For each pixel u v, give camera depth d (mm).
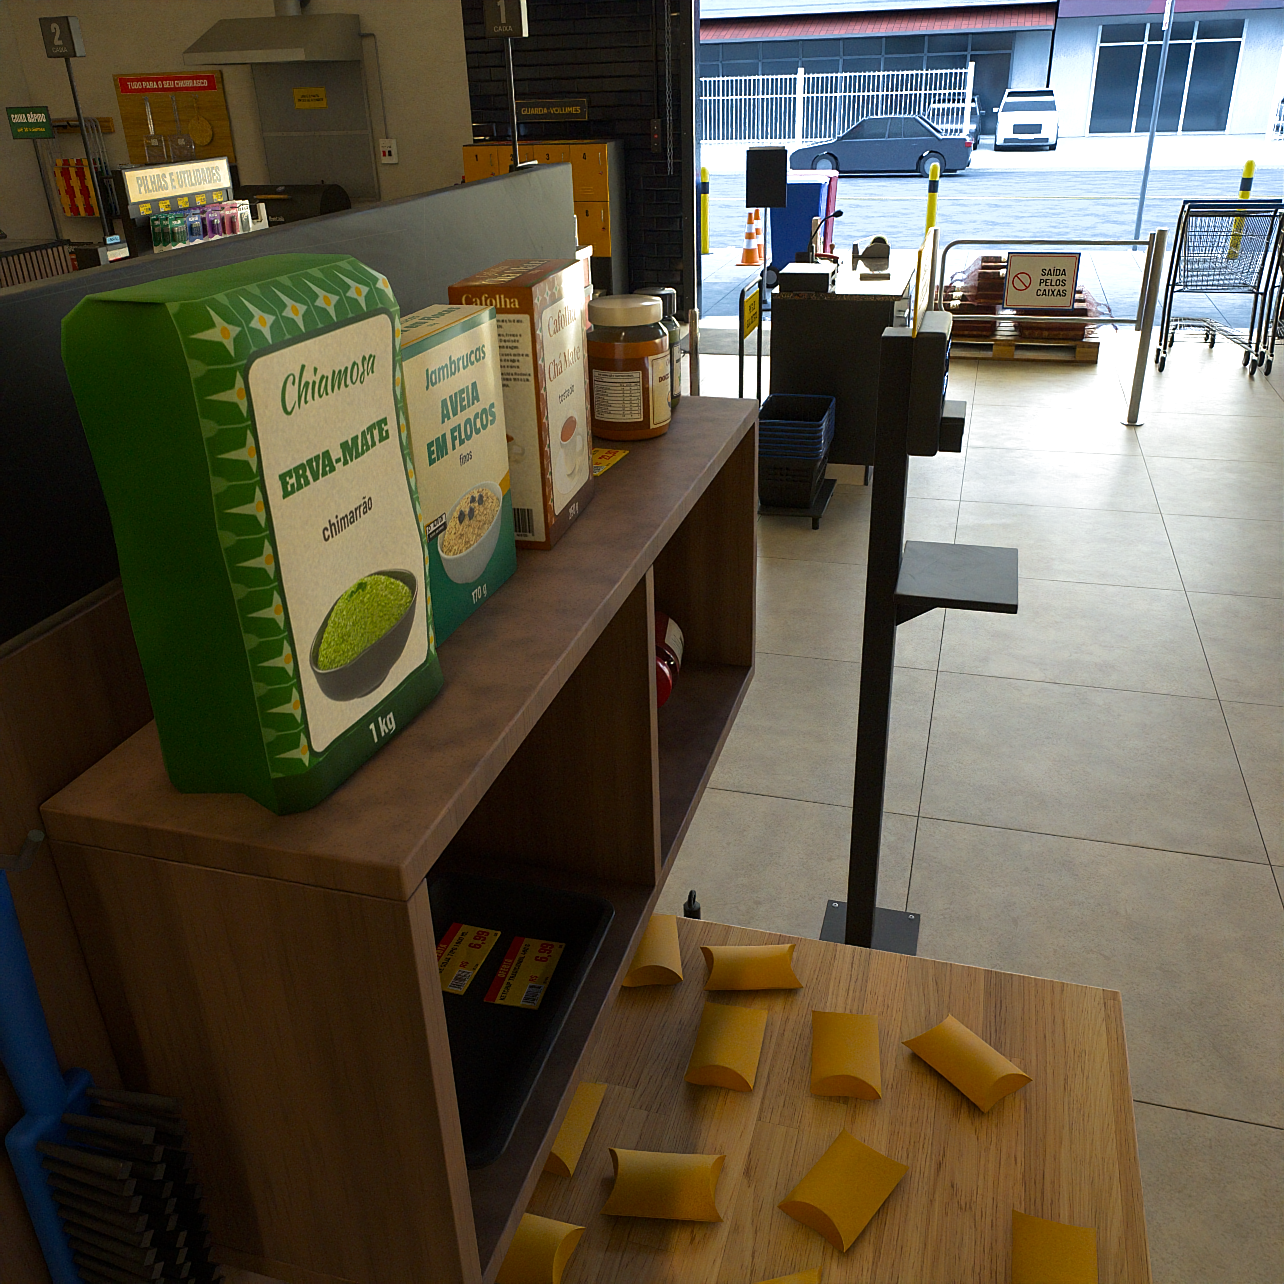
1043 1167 1076
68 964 538
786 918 2752
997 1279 979
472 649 634
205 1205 553
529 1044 736
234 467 427
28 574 493
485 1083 711
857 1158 1062
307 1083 539
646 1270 996
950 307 7765
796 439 4906
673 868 2939
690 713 1120
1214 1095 2246
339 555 489
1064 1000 1265
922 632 4106
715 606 1184
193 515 446
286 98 9438
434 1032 507
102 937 535
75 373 430
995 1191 1055
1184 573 4496
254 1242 612
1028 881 2847
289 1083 543
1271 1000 2465
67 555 513
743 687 1166
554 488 758
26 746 501
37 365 486
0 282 7597
